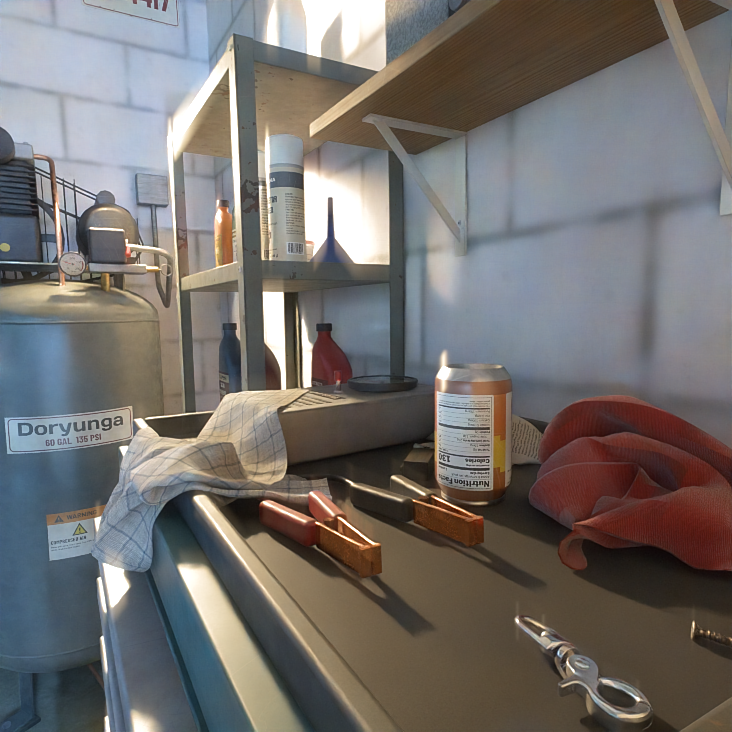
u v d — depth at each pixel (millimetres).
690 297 538
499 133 747
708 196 518
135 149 1880
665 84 548
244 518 427
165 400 1995
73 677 1680
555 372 687
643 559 350
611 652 257
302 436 559
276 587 269
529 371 725
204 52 1969
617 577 327
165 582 399
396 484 461
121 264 1420
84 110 1796
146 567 463
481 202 785
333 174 1184
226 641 275
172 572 369
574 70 601
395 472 541
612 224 606
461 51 551
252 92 800
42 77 1734
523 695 229
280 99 944
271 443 530
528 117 701
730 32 496
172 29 1910
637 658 252
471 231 808
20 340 1304
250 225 813
